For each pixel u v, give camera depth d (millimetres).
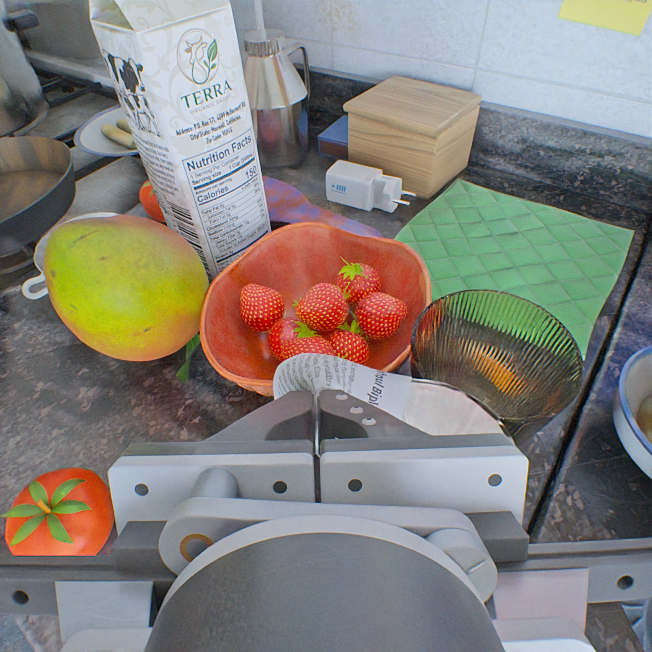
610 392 301
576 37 396
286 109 491
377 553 55
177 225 350
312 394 160
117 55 257
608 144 418
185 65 257
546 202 457
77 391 332
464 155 492
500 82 462
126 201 607
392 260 331
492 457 85
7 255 532
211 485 79
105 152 581
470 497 87
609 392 301
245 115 306
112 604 75
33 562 84
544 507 255
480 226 427
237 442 94
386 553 56
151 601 76
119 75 270
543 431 285
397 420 128
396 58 517
